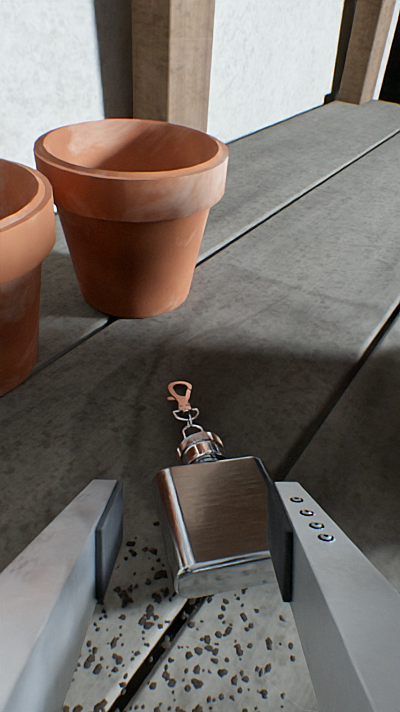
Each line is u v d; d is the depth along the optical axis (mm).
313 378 287
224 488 195
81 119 433
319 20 725
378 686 70
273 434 252
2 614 85
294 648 175
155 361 290
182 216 269
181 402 256
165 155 331
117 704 166
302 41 705
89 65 421
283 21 647
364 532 212
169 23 398
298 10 668
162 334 310
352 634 81
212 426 253
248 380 282
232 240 422
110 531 133
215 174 272
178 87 435
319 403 271
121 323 316
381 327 336
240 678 166
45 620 84
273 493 146
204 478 200
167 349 299
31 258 216
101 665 167
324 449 246
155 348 299
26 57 371
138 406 261
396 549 206
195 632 177
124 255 284
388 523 216
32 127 396
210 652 172
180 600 186
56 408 256
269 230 434
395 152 635
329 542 114
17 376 260
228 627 179
